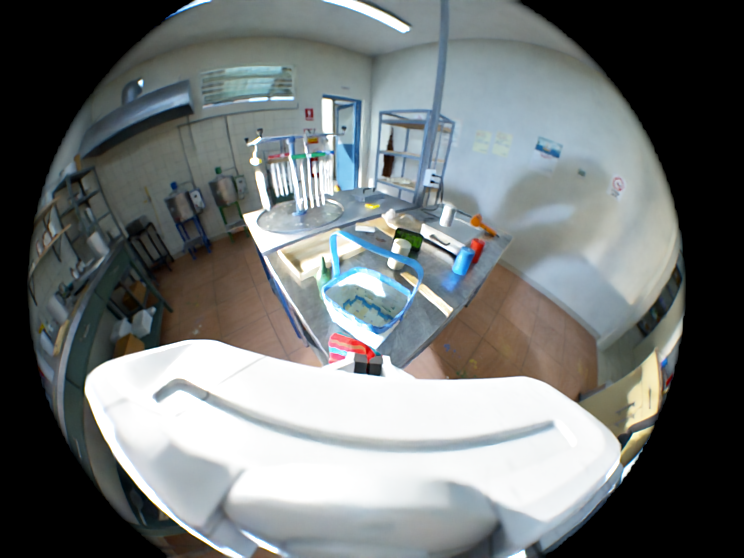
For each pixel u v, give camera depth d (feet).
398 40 3.826
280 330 4.339
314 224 2.918
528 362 3.569
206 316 4.444
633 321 1.932
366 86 7.074
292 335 4.259
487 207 6.439
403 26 2.642
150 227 5.100
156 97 1.863
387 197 4.304
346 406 0.170
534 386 0.185
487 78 3.313
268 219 3.135
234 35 2.105
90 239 1.445
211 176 5.978
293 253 2.235
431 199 8.600
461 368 3.663
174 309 4.497
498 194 5.775
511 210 5.624
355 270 1.505
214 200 6.184
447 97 4.996
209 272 5.946
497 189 5.709
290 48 3.864
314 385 0.202
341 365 0.321
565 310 4.867
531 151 3.867
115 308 2.970
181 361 0.172
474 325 4.568
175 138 3.923
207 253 6.966
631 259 1.944
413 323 1.538
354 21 2.653
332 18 2.415
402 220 2.804
